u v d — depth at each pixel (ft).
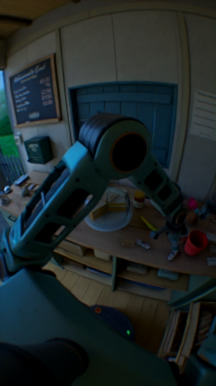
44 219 0.663
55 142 3.609
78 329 0.440
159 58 1.530
